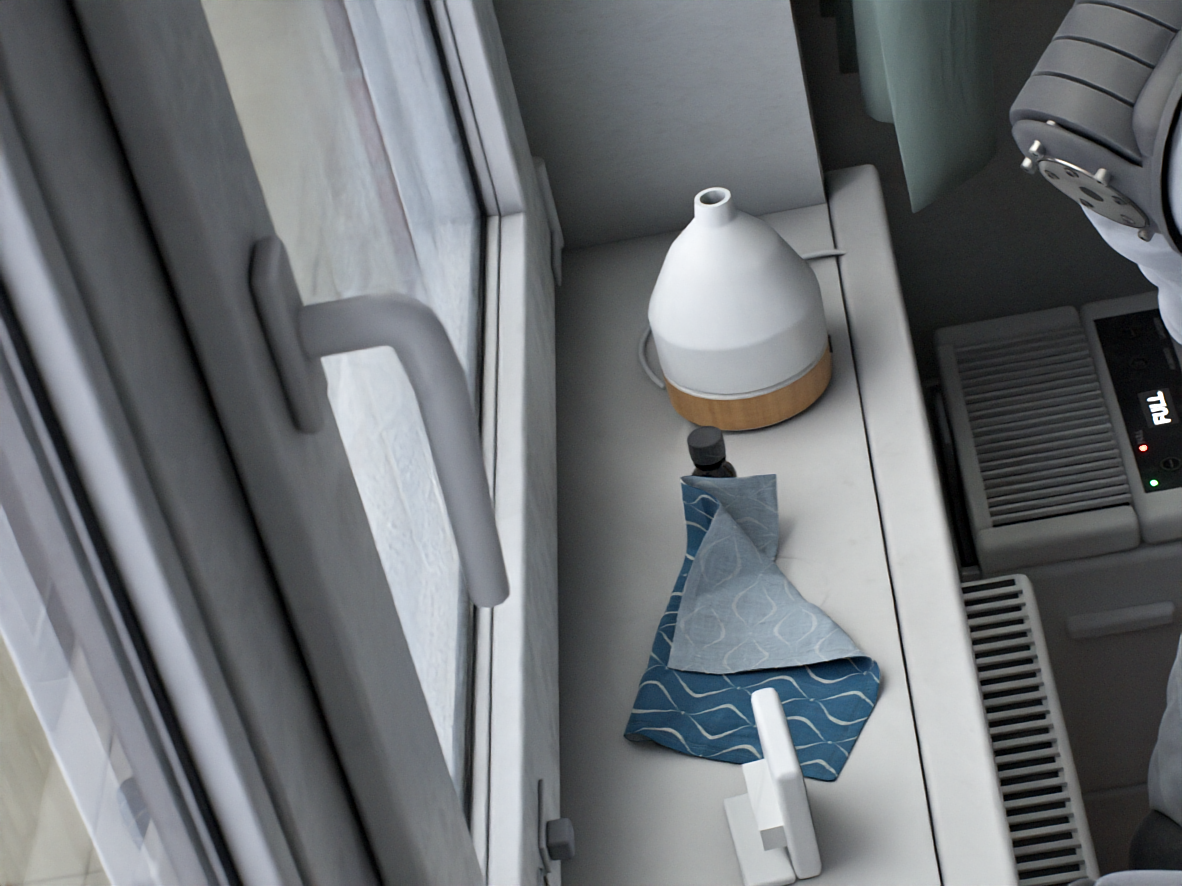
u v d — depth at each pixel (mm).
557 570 1551
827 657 1475
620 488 1656
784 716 1361
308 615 939
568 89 1814
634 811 1429
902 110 1736
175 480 833
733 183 1860
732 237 1630
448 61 1651
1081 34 1248
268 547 923
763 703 1366
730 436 1676
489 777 1303
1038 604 2193
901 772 1413
